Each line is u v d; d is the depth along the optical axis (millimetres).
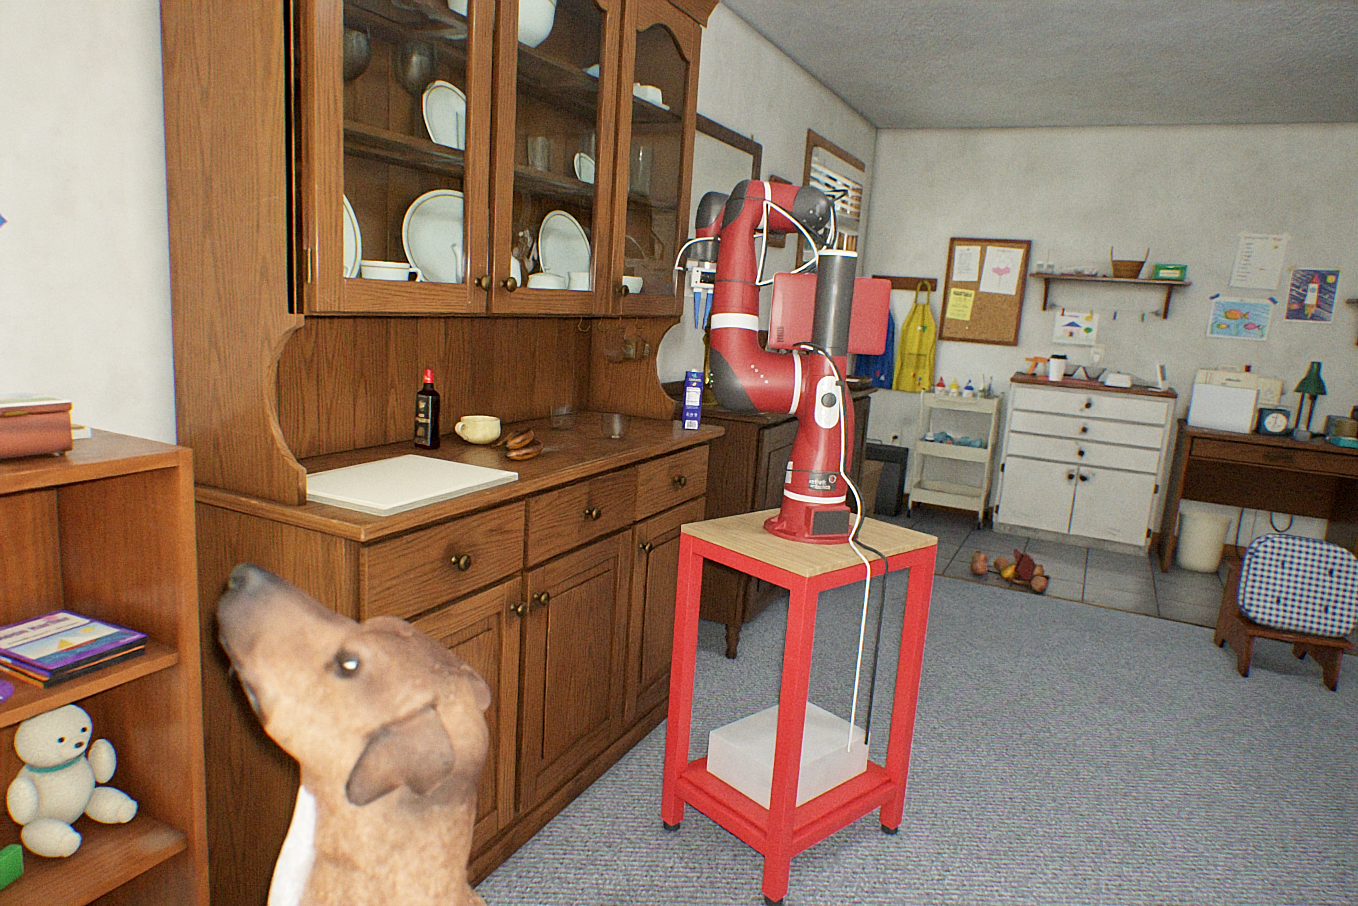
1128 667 3207
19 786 1238
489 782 1802
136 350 1463
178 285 1467
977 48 3558
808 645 1718
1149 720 2790
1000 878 1961
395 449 1919
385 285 1488
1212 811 2289
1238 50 3346
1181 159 4682
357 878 805
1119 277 4740
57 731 1268
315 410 1776
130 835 1324
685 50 2320
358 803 784
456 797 820
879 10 3180
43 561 1358
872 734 2579
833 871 1946
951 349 5338
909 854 2025
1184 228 4720
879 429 5600
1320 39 3154
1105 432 4648
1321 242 4466
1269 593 3170
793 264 4330
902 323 5444
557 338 2519
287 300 1360
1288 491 4617
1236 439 4209
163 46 1404
